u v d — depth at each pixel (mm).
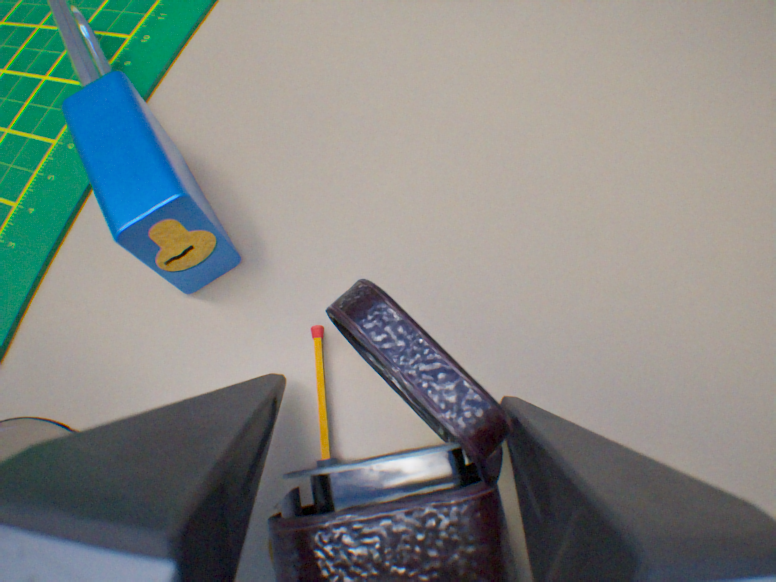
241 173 132
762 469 102
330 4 157
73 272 122
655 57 148
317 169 132
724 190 130
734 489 101
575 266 121
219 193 130
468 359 113
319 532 77
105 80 97
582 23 153
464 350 114
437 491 84
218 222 116
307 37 151
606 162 133
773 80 146
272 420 92
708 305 117
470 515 78
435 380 86
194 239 101
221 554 61
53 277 122
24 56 150
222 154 135
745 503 56
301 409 110
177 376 112
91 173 89
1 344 112
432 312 117
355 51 148
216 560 59
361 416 109
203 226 99
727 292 118
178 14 153
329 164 133
